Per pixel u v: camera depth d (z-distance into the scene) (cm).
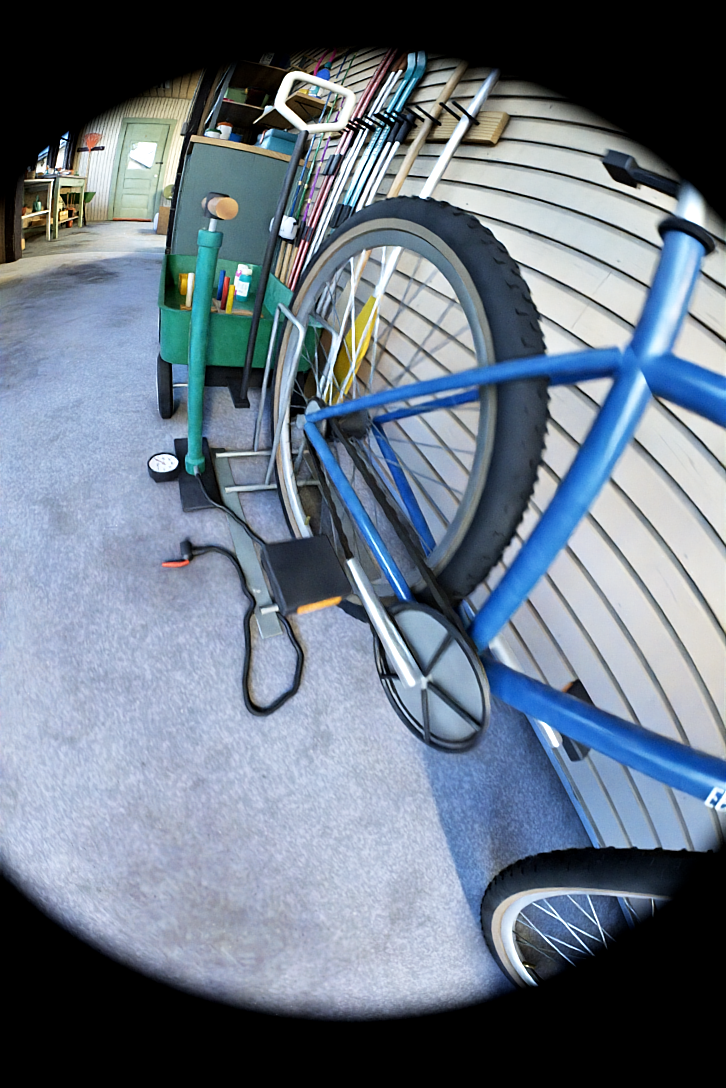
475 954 27.3
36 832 23.0
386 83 48.9
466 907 33.8
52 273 137.7
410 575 39.0
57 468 60.0
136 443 73.1
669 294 11.4
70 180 191.6
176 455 73.3
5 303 98.8
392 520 33.3
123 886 23.9
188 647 49.7
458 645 27.4
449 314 65.1
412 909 32.6
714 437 28.7
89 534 54.5
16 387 69.3
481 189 47.7
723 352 24.6
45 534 50.4
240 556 63.8
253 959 22.4
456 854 40.2
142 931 20.2
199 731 42.3
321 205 89.6
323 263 43.3
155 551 58.1
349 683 55.6
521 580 25.1
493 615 28.0
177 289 97.4
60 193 253.1
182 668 47.3
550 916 32.7
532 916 32.8
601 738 18.9
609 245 32.8
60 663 39.5
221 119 125.2
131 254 202.4
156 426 79.3
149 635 48.4
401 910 32.3
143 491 65.3
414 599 35.5
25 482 54.5
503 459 24.1
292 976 21.5
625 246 30.8
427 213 23.9
